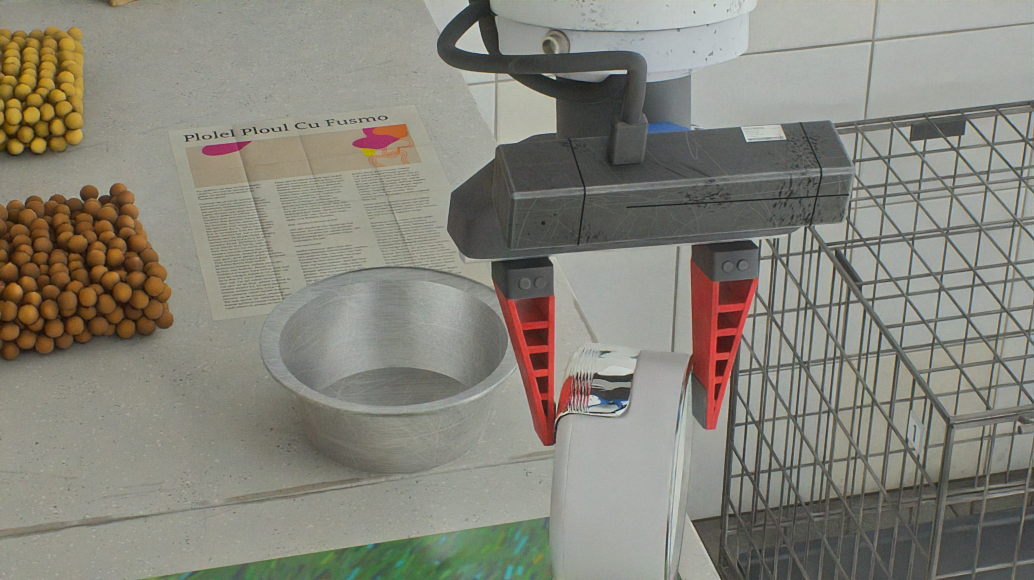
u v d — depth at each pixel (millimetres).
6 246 1295
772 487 2582
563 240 774
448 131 1489
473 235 830
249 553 1113
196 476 1166
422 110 1514
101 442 1191
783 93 2299
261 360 1258
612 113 822
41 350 1250
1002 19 2318
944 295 2494
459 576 1098
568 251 838
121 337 1268
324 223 1385
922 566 2497
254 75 1556
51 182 1427
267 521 1135
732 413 2384
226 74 1557
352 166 1447
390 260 1349
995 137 2396
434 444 1158
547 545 1119
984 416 1811
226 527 1130
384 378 1240
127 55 1581
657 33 792
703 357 882
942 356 2541
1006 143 2212
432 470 1173
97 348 1267
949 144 2204
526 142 778
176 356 1260
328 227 1381
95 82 1546
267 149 1465
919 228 2436
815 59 2287
